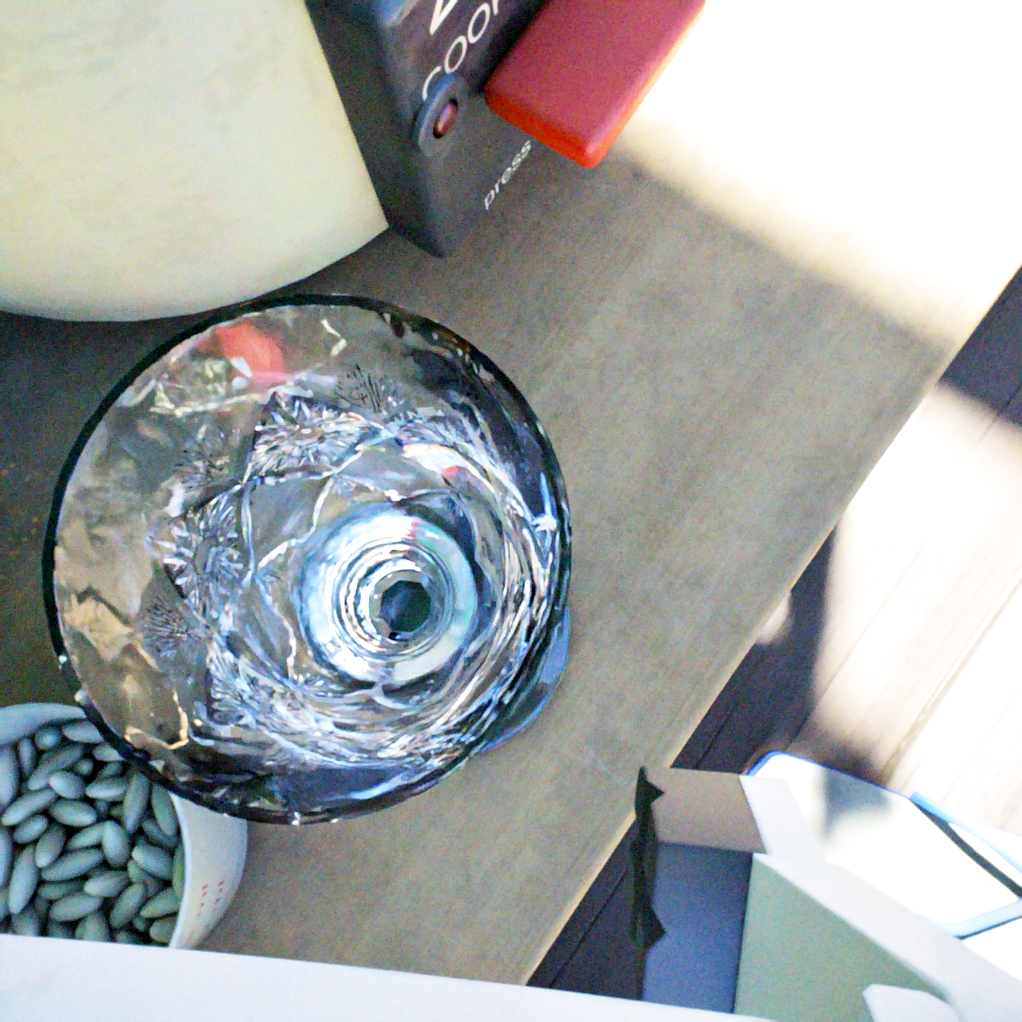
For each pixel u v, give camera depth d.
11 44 0.171
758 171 0.301
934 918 0.727
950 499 0.815
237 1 0.180
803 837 0.095
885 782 0.786
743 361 0.292
